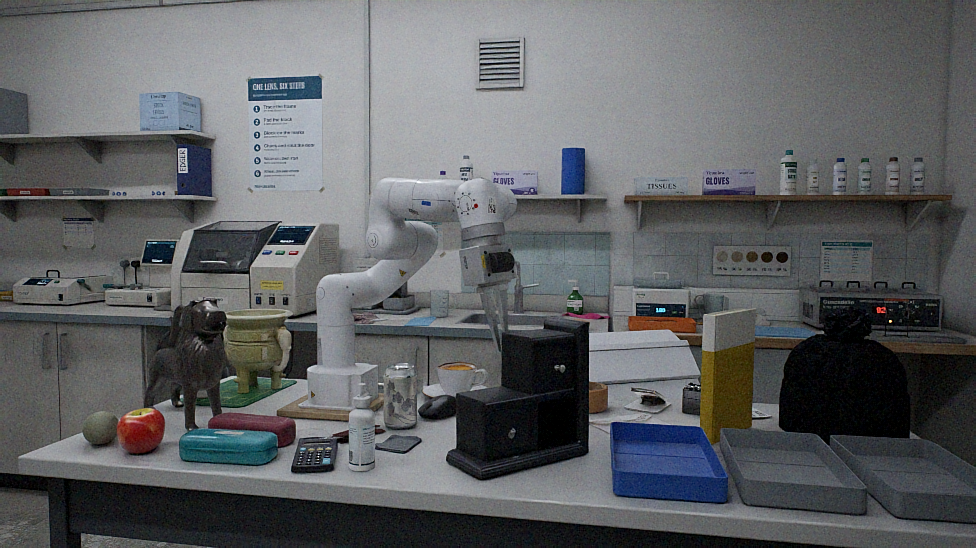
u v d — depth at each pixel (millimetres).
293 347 3364
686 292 2832
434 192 1202
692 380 2120
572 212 3225
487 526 1021
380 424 1338
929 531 872
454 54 3285
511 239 3281
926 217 2937
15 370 3147
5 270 3856
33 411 3142
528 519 971
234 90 3517
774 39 3008
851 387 1190
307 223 3149
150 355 3057
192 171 3394
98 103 3674
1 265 3859
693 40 3073
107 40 3639
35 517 2944
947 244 2872
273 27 3454
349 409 1382
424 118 3334
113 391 3053
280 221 3214
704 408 1225
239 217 3557
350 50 3384
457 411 1122
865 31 2936
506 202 1191
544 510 965
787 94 3012
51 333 3097
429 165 3344
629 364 2074
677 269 3142
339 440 1219
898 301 2613
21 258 3830
